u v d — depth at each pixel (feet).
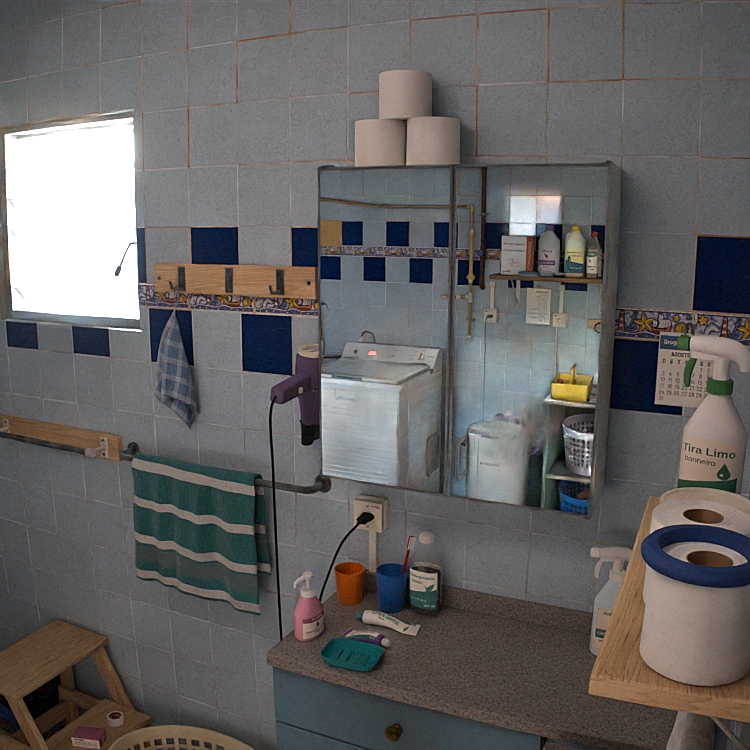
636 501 5.231
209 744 7.489
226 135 6.087
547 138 5.046
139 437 7.067
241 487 6.316
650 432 5.109
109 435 7.152
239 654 7.051
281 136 5.879
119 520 7.392
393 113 5.044
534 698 4.730
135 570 7.430
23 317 7.610
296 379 5.655
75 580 7.871
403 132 5.198
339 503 6.262
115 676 7.715
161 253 6.573
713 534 2.257
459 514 5.823
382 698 4.998
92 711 7.555
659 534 2.237
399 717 4.970
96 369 7.152
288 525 6.519
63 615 8.082
